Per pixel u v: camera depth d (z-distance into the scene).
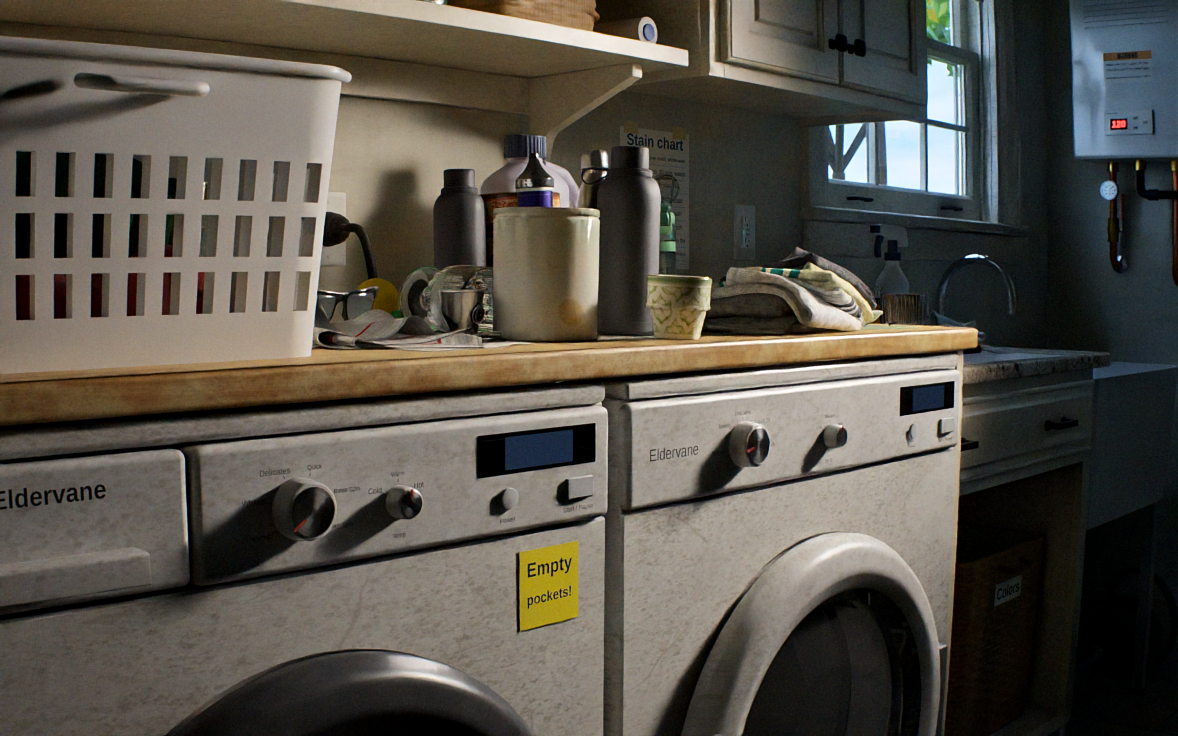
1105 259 3.649
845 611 1.680
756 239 2.729
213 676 0.966
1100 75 3.441
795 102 2.546
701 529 1.378
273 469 0.992
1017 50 3.543
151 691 0.927
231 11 1.586
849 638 1.717
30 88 0.885
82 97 0.916
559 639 1.235
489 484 1.153
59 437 0.866
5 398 0.827
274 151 1.045
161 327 0.994
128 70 0.939
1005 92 3.515
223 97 1.003
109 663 0.902
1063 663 2.601
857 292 1.646
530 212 1.315
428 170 2.099
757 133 2.714
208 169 1.254
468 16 1.749
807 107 2.618
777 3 2.182
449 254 1.743
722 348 1.370
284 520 0.981
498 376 1.148
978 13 3.504
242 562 0.975
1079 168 3.687
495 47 1.906
